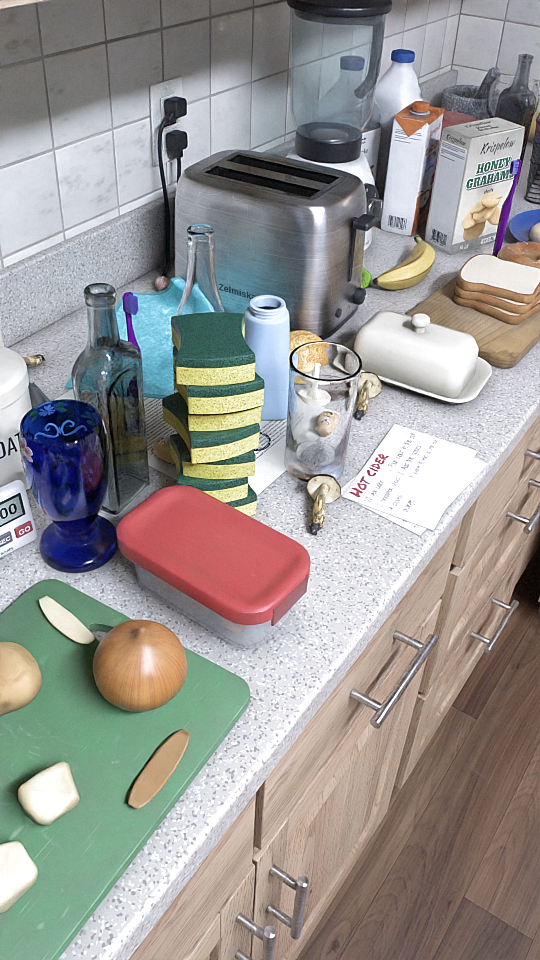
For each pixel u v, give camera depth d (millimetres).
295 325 1084
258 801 733
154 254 1251
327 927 1389
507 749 1669
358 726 938
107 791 589
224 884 723
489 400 1018
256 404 747
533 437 1176
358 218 1037
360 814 1199
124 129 1124
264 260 1048
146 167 1191
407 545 813
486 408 1004
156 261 1261
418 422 976
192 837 576
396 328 1026
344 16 1083
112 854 553
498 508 1158
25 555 784
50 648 686
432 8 1739
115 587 757
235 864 728
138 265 1229
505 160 1295
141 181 1194
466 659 1517
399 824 1537
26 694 616
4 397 774
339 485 841
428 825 1537
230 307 1117
